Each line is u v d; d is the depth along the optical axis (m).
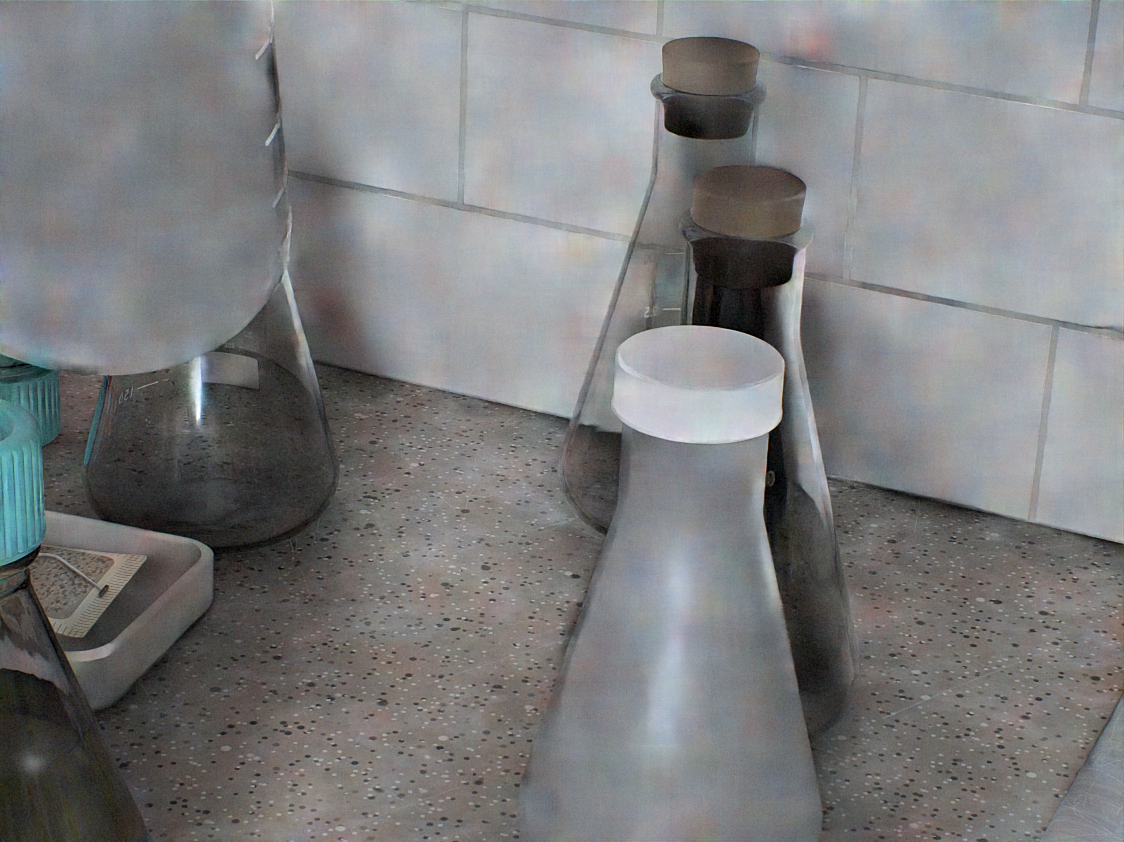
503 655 0.830
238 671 0.814
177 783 0.754
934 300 0.916
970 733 0.798
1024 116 0.879
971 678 0.829
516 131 0.963
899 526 0.926
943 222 0.905
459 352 1.007
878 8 0.888
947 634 0.855
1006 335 0.909
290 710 0.794
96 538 0.855
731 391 0.649
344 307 1.022
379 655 0.827
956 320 0.915
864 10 0.890
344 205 1.006
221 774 0.759
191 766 0.763
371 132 0.990
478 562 0.888
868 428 0.944
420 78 0.973
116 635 0.821
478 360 1.004
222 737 0.778
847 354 0.938
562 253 0.973
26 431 0.624
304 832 0.734
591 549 0.900
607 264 0.966
